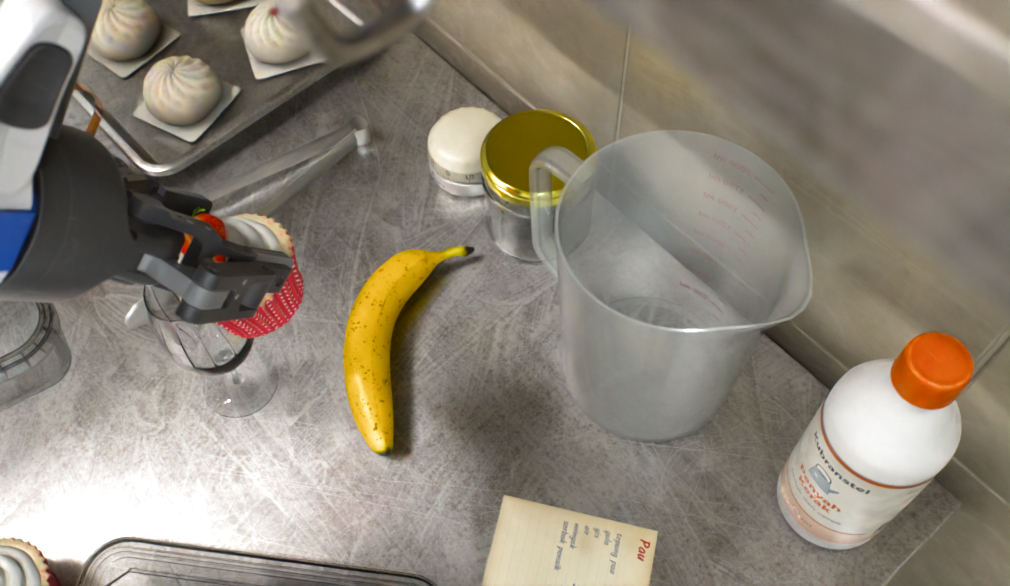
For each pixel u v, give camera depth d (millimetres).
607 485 656
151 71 825
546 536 640
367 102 844
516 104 839
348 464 674
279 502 663
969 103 89
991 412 584
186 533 655
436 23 874
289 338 728
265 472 674
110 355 729
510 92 835
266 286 454
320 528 652
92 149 387
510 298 735
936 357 466
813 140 109
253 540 650
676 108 655
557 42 726
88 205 373
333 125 833
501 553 636
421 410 692
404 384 703
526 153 689
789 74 106
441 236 768
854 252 597
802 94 106
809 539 623
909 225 105
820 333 680
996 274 99
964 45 85
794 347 718
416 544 643
